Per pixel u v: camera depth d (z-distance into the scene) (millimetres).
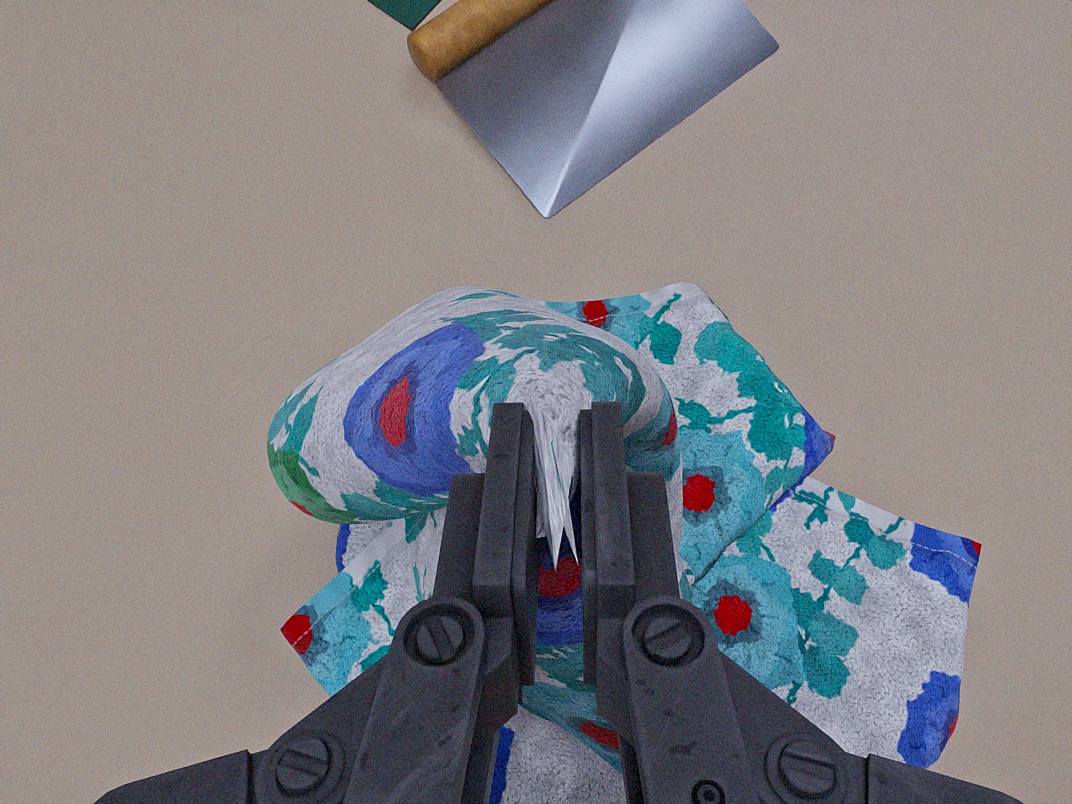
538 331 173
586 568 107
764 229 364
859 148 374
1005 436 340
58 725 315
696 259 361
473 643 100
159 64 388
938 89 381
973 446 339
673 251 362
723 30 386
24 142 378
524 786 266
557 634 172
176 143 378
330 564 329
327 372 246
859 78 383
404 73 386
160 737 313
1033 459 337
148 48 390
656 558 117
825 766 91
